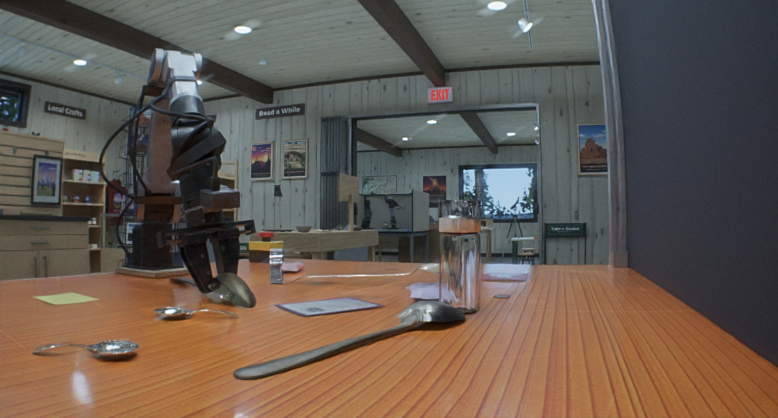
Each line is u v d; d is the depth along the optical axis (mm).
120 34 3843
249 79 5972
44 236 2739
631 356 335
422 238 8107
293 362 339
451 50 5083
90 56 4575
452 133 10132
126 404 233
